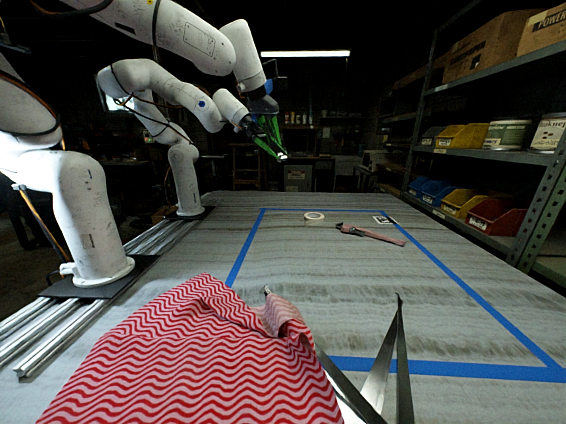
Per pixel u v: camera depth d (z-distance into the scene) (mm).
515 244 756
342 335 409
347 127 4061
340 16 2609
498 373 346
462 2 1271
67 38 3022
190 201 939
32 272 1917
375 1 2242
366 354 374
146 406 299
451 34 1737
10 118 349
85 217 460
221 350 373
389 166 2103
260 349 370
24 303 1565
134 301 489
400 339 392
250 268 614
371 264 638
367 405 284
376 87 3382
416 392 319
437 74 1406
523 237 730
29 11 2430
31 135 370
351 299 500
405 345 383
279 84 591
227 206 1158
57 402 304
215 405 301
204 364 352
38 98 375
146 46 3520
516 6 1019
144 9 359
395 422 285
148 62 680
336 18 2652
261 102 575
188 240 777
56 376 337
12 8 2429
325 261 652
